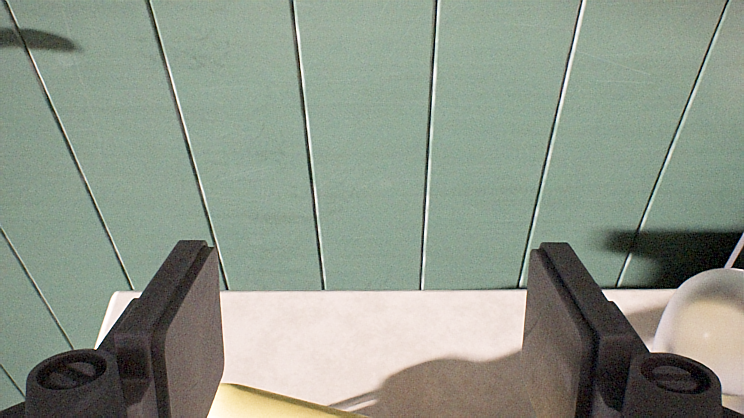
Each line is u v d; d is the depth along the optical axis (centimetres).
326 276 69.1
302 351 43.1
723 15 47.8
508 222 63.1
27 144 56.9
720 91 52.3
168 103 53.7
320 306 45.5
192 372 12.2
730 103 53.1
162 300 11.3
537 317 13.4
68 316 74.6
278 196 61.0
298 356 42.9
